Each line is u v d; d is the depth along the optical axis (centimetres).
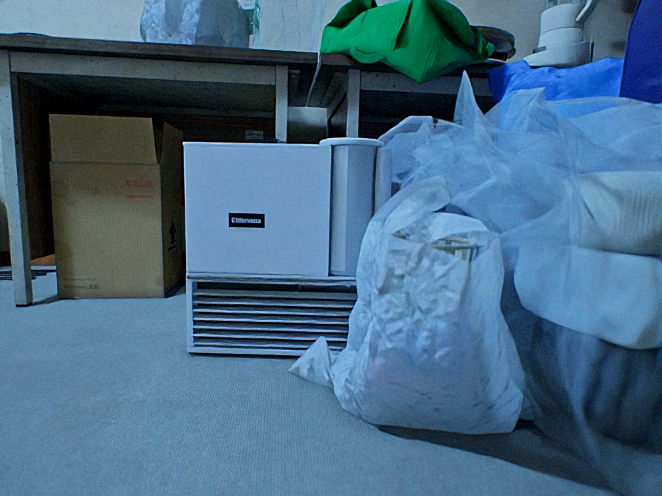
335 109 153.1
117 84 128.0
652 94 83.2
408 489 49.9
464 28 109.0
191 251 84.5
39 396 69.6
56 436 58.7
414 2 107.2
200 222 83.7
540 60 129.3
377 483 50.8
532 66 123.2
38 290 138.5
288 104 169.3
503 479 52.0
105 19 170.5
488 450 57.8
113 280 130.1
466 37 110.6
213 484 49.9
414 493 49.2
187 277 84.7
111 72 113.8
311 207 82.7
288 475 51.8
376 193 84.3
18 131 114.9
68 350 89.1
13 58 110.7
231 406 67.8
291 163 81.7
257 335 86.9
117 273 129.9
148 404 67.9
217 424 62.6
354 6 115.3
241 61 115.8
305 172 81.9
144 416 64.3
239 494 48.4
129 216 128.0
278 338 86.5
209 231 83.9
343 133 137.8
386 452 56.8
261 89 130.1
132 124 123.4
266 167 81.9
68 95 141.7
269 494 48.5
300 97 159.3
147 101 152.7
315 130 185.8
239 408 67.3
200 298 86.7
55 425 61.4
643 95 84.8
